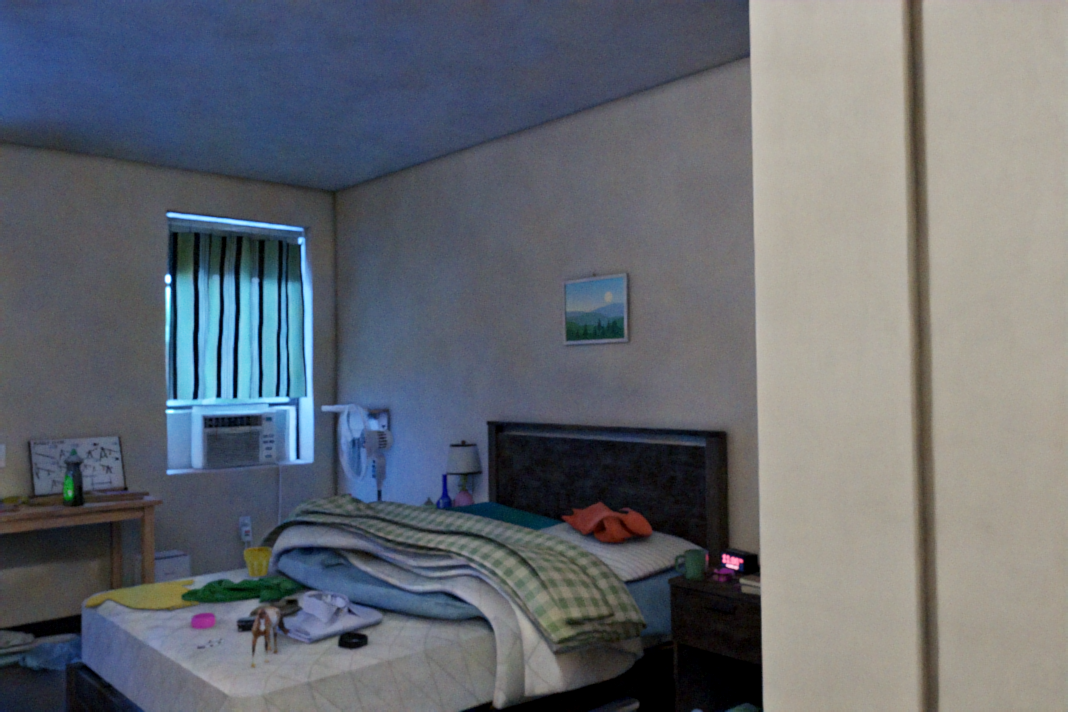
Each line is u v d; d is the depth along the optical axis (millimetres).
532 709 2696
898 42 521
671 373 3633
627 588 3038
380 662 2362
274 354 5435
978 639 493
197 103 3847
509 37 3145
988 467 490
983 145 493
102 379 4709
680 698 3086
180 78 3526
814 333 562
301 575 3084
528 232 4298
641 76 3574
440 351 4828
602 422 3920
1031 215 474
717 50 3298
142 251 4868
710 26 3069
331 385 5644
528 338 4292
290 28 3039
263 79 3551
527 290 4300
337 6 2864
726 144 3439
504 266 4430
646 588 3102
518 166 4357
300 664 2284
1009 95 483
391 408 5186
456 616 2626
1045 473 468
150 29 3031
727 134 3436
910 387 515
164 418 4924
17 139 4378
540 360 4226
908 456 515
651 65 3449
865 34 537
